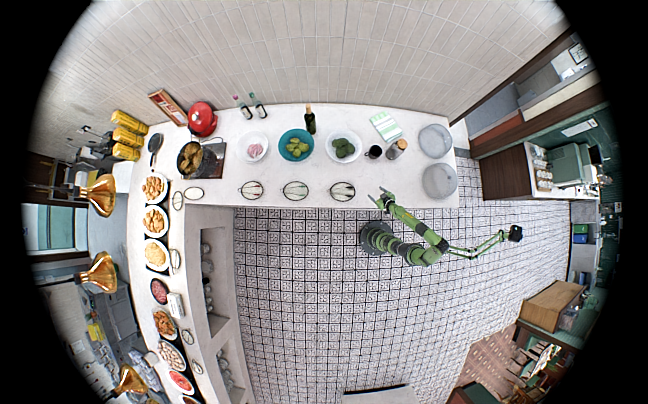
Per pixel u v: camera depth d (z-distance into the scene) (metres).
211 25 0.489
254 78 0.921
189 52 0.604
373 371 1.764
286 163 1.174
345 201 1.145
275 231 2.007
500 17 0.294
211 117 1.112
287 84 1.008
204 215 1.404
